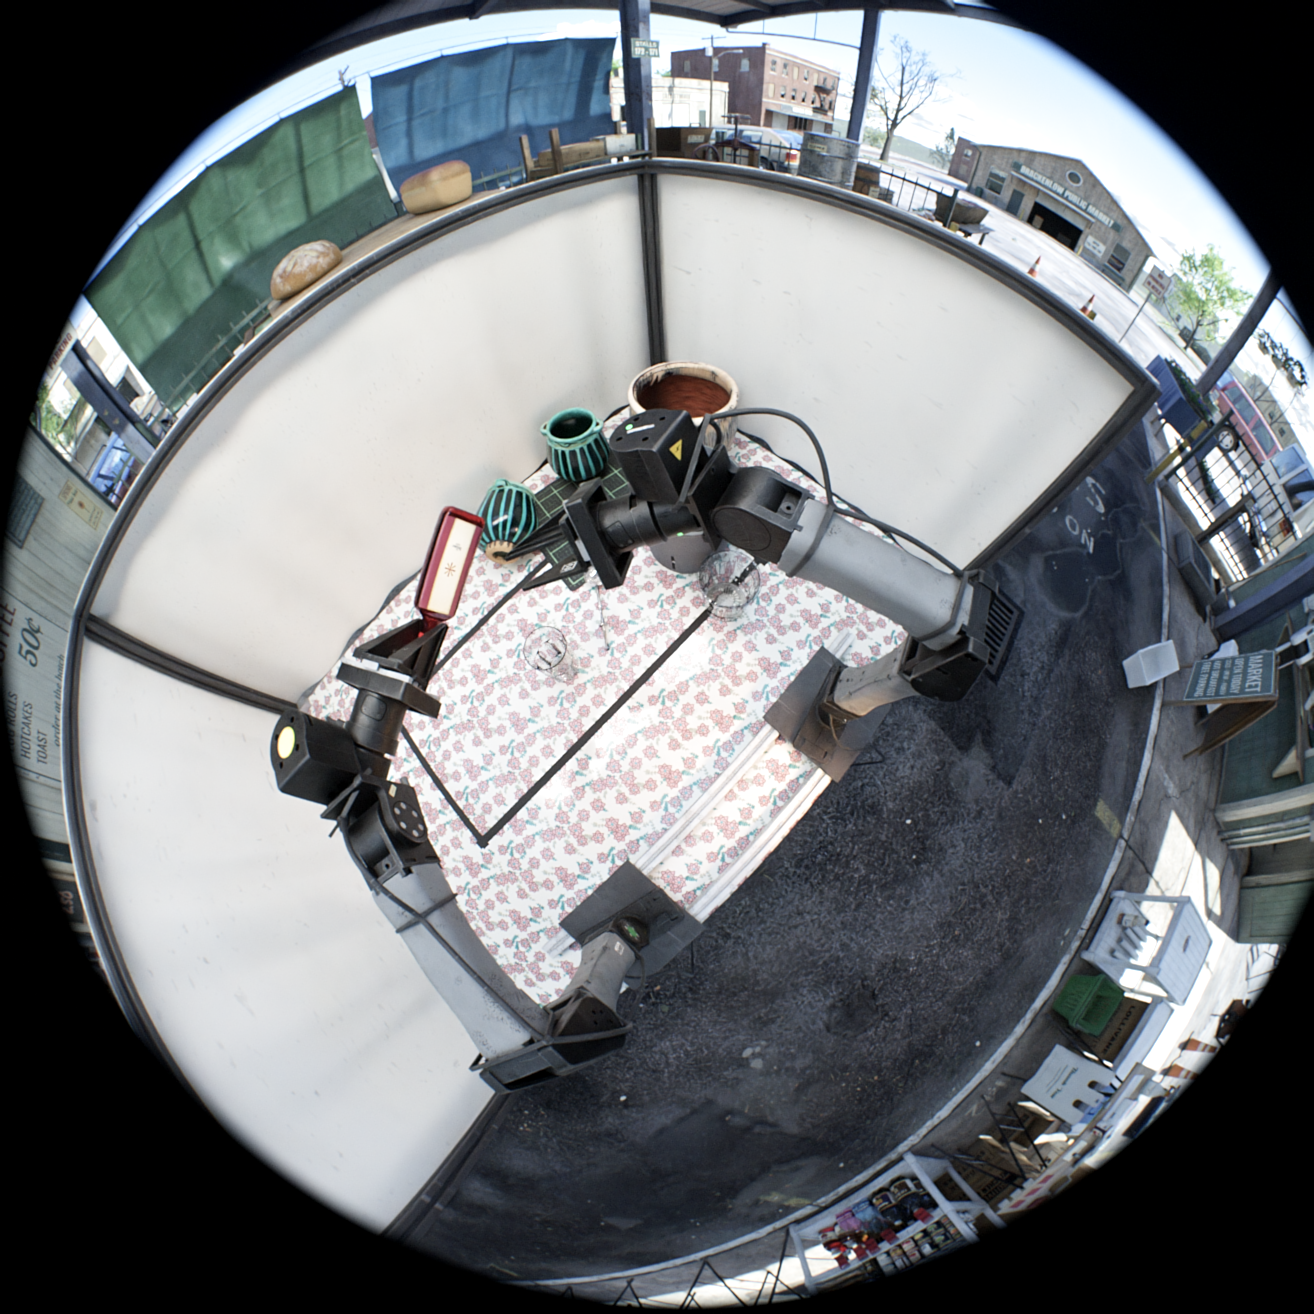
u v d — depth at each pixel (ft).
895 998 3.388
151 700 0.944
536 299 2.094
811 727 2.322
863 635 2.691
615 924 1.616
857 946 3.752
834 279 1.738
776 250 1.806
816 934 3.855
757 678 2.591
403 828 0.853
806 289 1.912
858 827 4.341
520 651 2.663
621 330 2.797
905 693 1.459
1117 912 3.041
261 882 1.097
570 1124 2.590
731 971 3.710
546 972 1.876
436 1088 0.857
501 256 1.673
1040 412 1.440
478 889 2.069
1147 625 5.240
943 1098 2.418
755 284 2.105
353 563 2.376
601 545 1.267
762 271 1.988
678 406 3.161
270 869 1.224
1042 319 1.080
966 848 4.122
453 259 1.463
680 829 2.180
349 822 0.871
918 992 3.382
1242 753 3.118
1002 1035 2.777
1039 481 1.707
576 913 1.949
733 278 2.201
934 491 2.381
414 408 2.012
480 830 2.219
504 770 2.370
